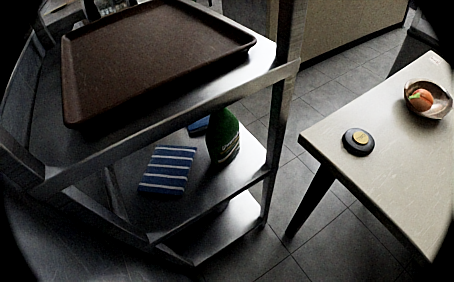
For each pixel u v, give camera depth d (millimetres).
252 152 582
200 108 263
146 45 371
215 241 873
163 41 373
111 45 393
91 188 429
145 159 601
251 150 586
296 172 1194
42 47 490
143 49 362
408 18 2474
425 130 404
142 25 440
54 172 213
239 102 1607
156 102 269
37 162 208
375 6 1717
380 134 410
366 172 362
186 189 530
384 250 888
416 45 954
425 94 392
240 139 563
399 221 302
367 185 347
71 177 223
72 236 278
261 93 1649
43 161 225
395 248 884
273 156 496
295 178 1171
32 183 199
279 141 458
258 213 931
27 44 383
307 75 1744
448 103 405
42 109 292
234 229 898
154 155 591
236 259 945
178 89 281
